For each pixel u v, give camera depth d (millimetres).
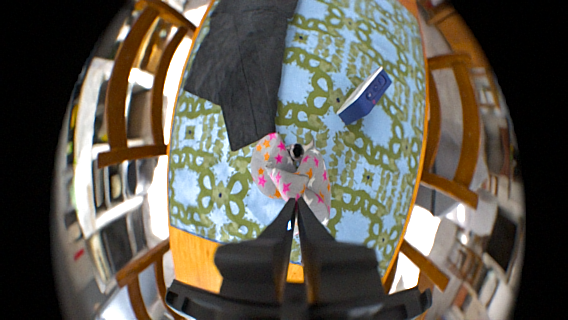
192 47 135
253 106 178
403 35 103
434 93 187
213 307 54
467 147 115
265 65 150
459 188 158
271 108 175
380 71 104
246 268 55
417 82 143
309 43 150
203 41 126
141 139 807
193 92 165
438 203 359
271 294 59
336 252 51
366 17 110
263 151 207
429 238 1131
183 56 610
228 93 167
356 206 235
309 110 190
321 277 51
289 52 158
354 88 173
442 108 641
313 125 197
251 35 130
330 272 52
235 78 156
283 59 162
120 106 101
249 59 145
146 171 725
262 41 136
